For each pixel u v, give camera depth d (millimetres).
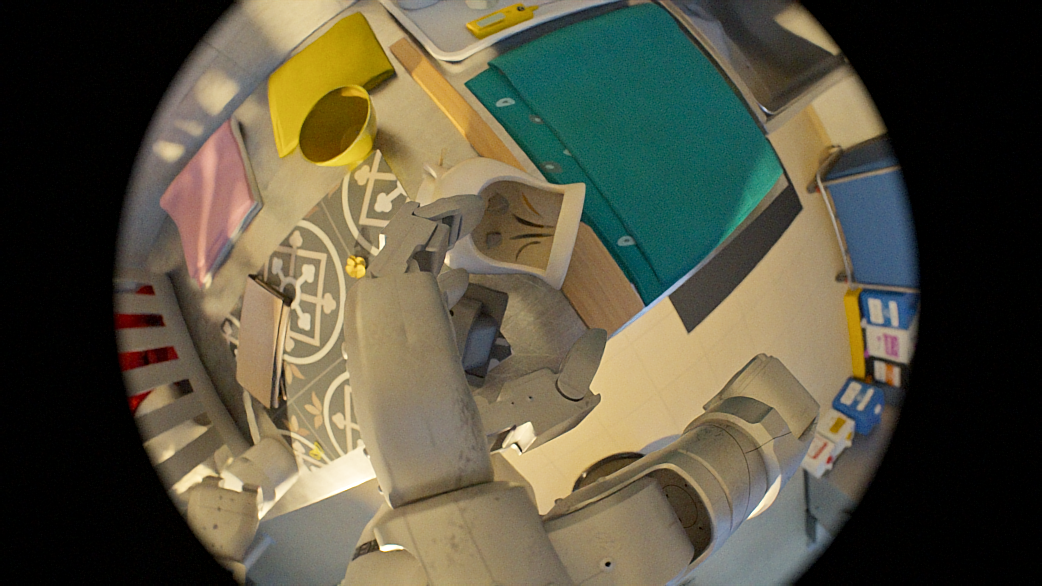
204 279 323
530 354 349
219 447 288
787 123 1168
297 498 373
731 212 327
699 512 83
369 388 77
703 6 555
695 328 1262
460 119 312
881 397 971
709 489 75
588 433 1302
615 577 57
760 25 447
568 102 316
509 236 324
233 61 239
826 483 1065
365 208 331
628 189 326
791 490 1402
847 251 1080
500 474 303
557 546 66
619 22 289
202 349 348
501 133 328
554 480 1325
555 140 322
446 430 80
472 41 312
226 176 308
